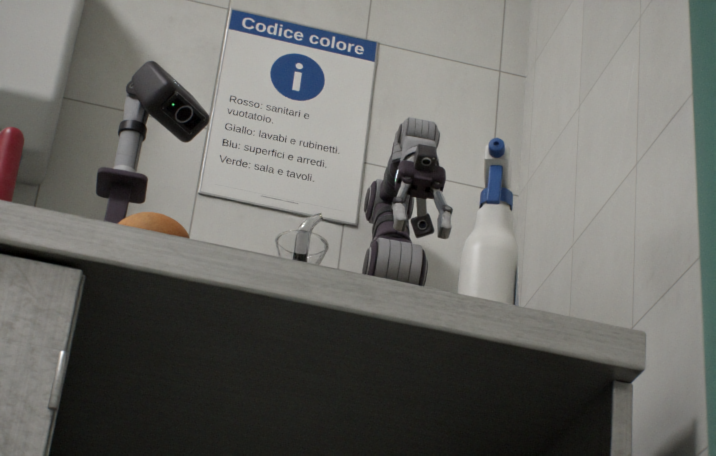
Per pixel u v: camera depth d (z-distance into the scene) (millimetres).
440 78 2318
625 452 1442
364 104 2263
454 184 2244
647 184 1736
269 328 1452
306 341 1468
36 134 2006
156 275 1382
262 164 2180
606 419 1468
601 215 1871
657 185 1704
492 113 2312
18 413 1305
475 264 1620
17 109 1999
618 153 1856
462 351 1453
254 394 1588
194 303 1422
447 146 2269
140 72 1958
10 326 1336
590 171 1949
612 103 1918
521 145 2300
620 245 1783
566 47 2171
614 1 1995
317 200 2176
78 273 1372
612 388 1470
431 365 1486
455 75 2326
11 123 2000
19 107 1999
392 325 1421
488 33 2374
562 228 2016
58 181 2100
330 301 1405
